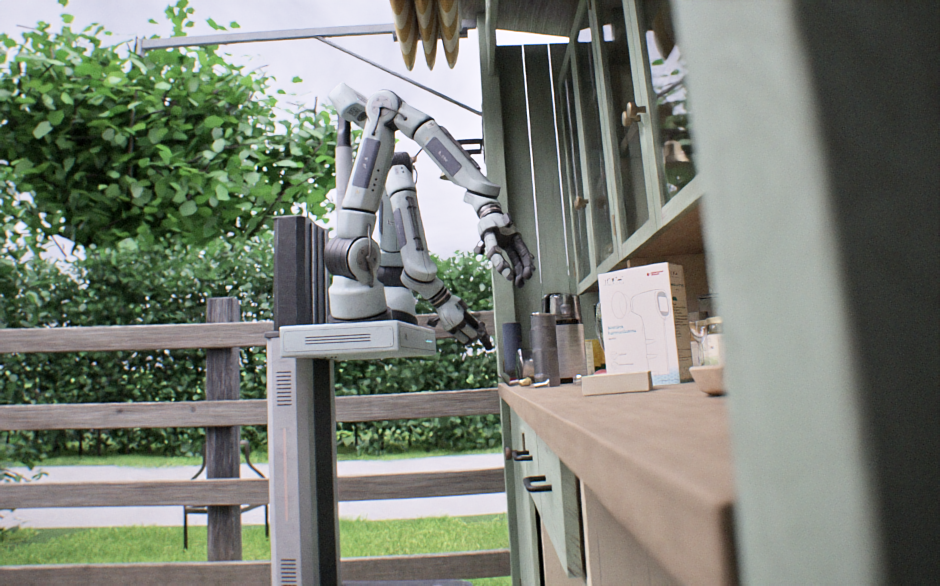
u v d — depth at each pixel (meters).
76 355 8.714
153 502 2.404
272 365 1.936
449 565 2.387
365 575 2.368
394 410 2.522
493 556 2.400
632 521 0.285
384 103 1.911
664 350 1.065
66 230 12.110
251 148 13.656
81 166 11.775
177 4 13.335
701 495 0.194
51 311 8.722
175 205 12.465
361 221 1.872
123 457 8.302
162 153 11.034
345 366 8.638
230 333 2.572
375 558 2.387
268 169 14.185
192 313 8.759
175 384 8.428
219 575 2.349
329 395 2.103
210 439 2.498
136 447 8.236
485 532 3.756
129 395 8.671
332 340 1.823
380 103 1.903
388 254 2.251
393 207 2.022
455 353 8.985
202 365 8.447
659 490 0.239
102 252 8.998
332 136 15.008
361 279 1.855
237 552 2.434
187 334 2.565
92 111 11.201
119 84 11.173
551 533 1.046
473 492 2.455
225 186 11.466
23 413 2.464
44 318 8.859
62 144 10.893
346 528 3.975
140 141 12.053
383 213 2.180
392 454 7.977
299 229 2.051
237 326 2.580
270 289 8.849
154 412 2.487
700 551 0.193
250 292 9.521
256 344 2.565
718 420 0.402
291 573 1.789
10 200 4.005
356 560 2.381
